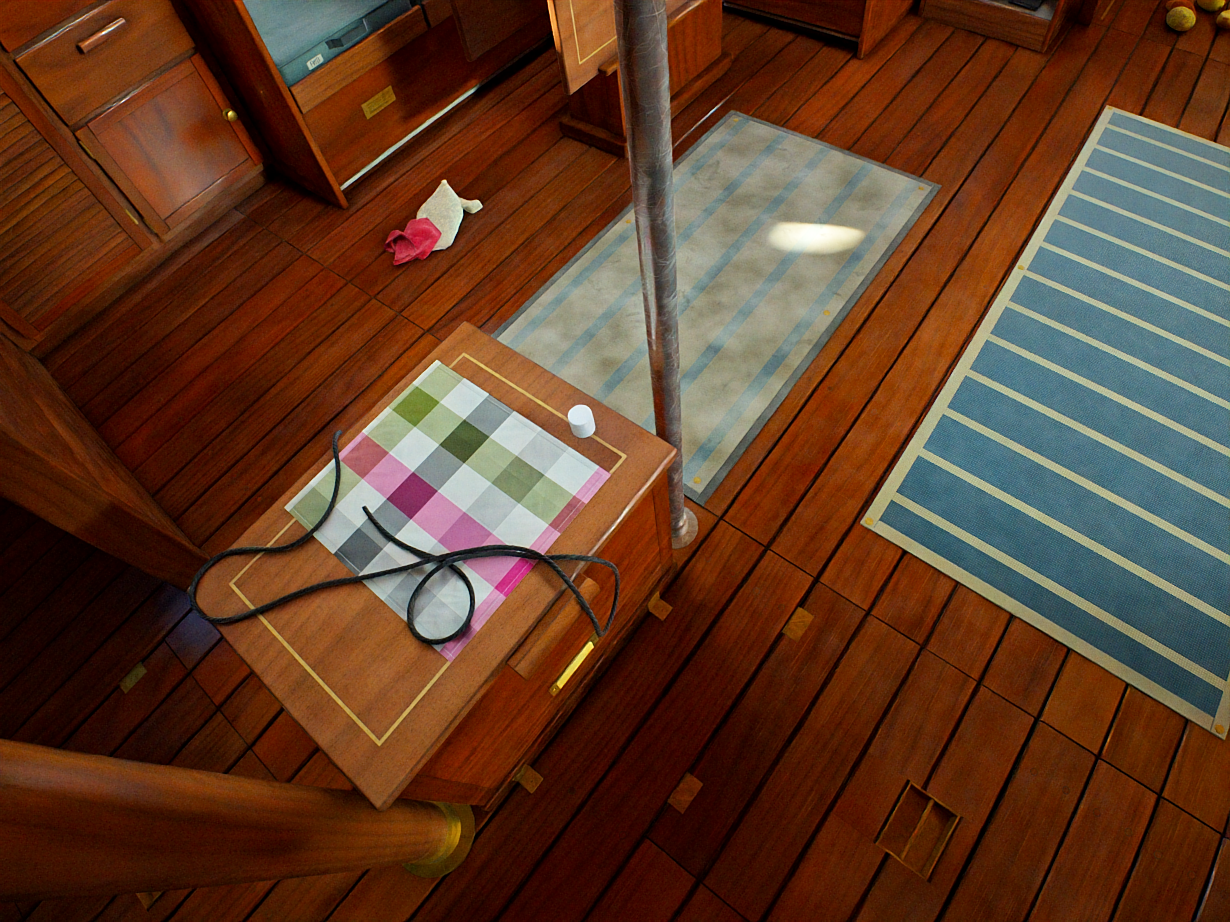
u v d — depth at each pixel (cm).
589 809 105.9
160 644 129.2
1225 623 108.0
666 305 73.2
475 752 86.7
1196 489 121.3
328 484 87.8
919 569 120.5
